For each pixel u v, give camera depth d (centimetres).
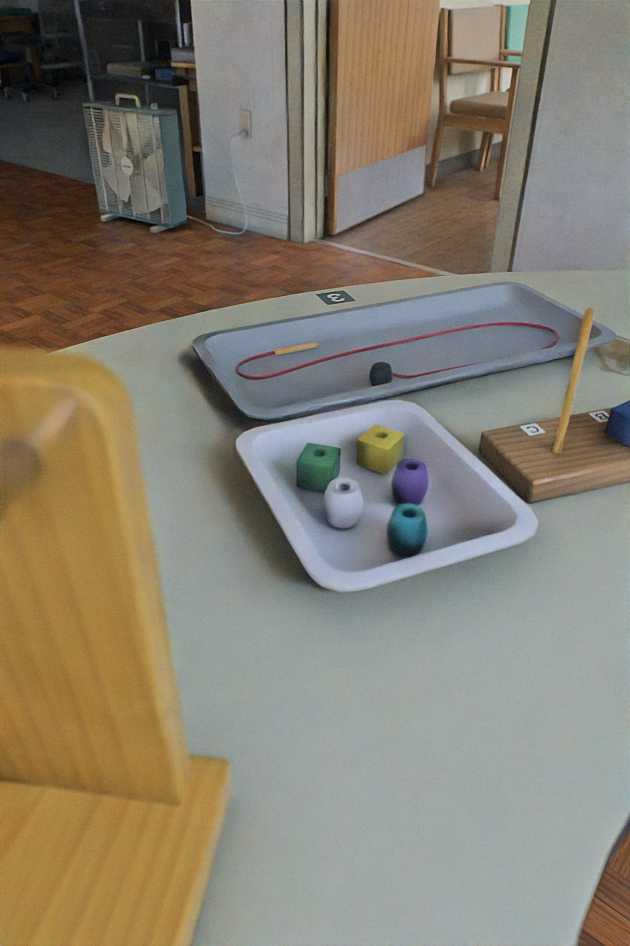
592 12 219.8
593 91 229.1
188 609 42.0
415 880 29.6
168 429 58.4
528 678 38.1
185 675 38.1
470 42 392.1
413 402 62.2
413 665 38.7
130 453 20.6
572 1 221.9
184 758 29.3
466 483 48.9
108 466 19.7
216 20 309.8
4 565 22.6
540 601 42.7
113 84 783.5
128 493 20.7
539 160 249.2
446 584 43.8
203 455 55.3
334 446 54.3
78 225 356.2
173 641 40.0
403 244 333.8
